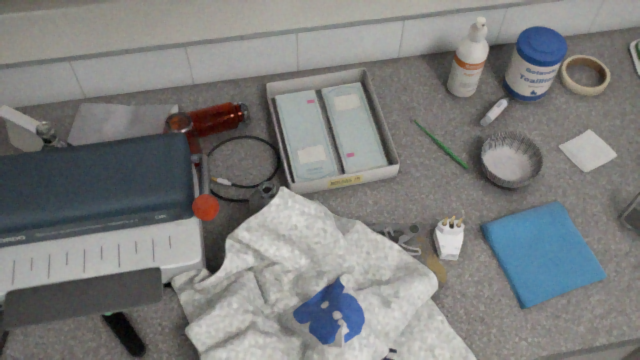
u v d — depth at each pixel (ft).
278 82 3.774
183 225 3.138
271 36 3.704
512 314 3.130
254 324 2.776
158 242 3.090
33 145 3.538
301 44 3.804
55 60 3.546
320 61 3.958
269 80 3.949
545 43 3.614
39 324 2.857
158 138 3.141
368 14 3.508
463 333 3.073
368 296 2.851
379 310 2.901
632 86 3.971
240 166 3.590
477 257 3.299
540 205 3.479
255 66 3.886
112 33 3.280
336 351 2.581
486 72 4.016
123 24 3.245
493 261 3.288
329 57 3.943
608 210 3.469
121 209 2.943
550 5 3.929
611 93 3.936
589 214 3.453
